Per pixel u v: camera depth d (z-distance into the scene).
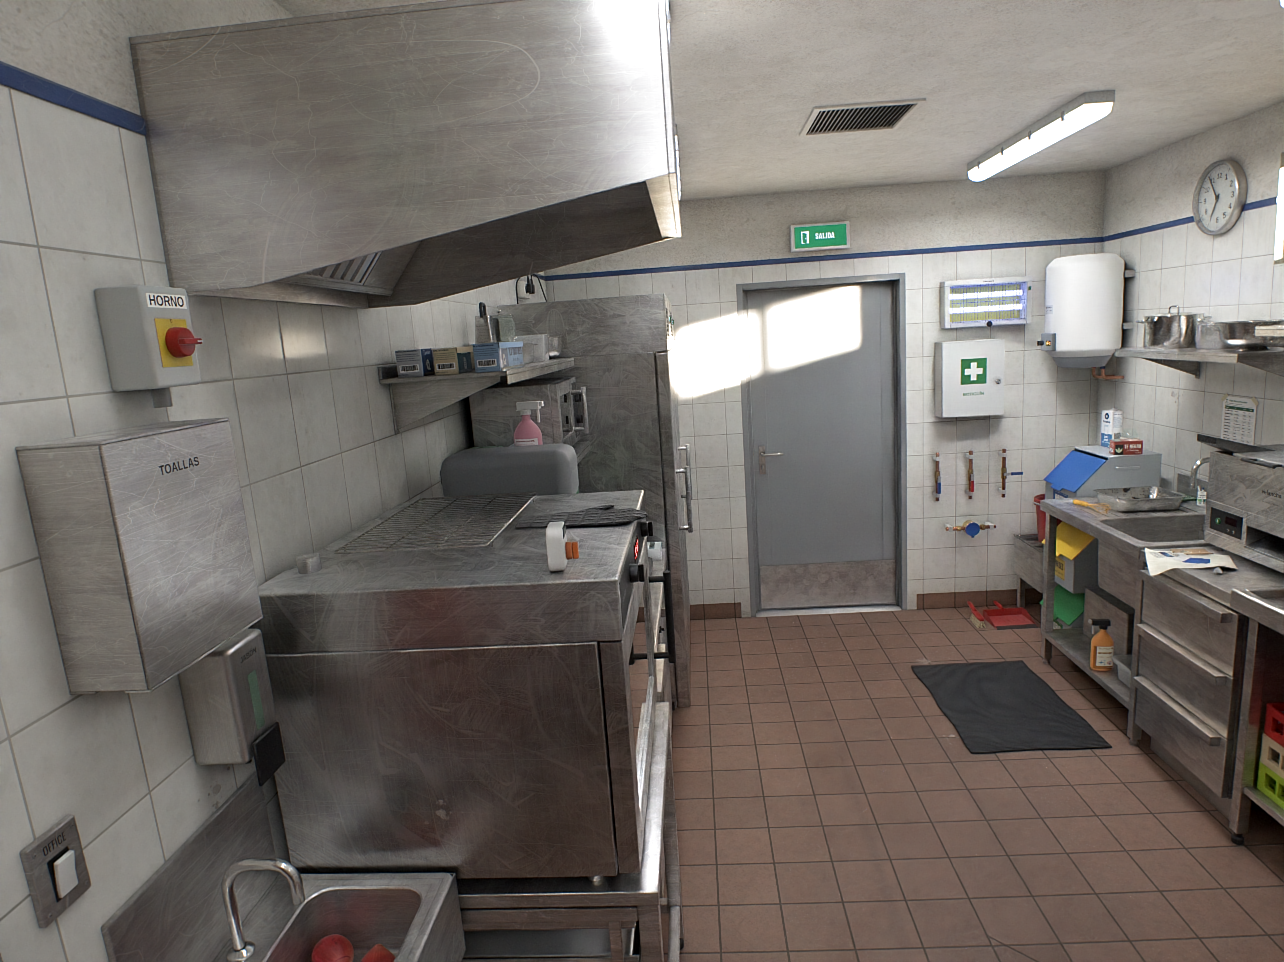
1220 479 2.885
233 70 1.201
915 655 4.280
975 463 4.762
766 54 2.209
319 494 1.750
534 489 2.252
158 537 1.048
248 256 1.256
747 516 4.901
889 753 3.324
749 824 2.911
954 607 4.940
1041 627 4.443
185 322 1.195
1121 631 3.593
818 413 4.850
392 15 1.174
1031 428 4.703
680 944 2.325
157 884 1.149
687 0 1.812
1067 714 3.513
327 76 1.196
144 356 1.118
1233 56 2.449
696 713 3.800
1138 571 3.115
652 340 3.294
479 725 1.405
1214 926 2.253
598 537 1.622
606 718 1.393
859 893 2.511
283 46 1.191
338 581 1.430
